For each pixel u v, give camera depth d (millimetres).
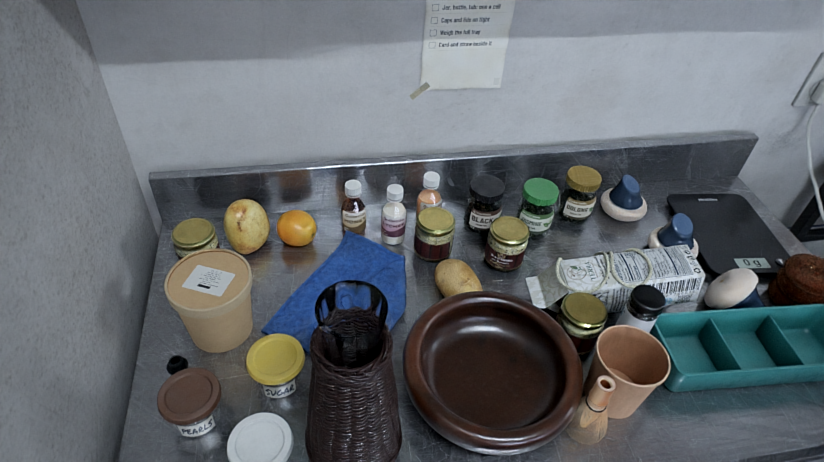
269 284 951
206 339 819
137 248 983
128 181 966
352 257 1000
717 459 772
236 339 843
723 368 858
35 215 629
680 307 965
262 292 938
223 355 847
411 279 977
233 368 832
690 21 1005
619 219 1100
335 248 1020
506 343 866
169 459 730
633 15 977
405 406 803
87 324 744
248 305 831
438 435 774
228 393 802
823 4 1032
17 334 570
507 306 856
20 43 629
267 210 1073
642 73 1063
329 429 629
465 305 855
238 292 789
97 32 835
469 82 1006
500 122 1081
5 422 535
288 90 955
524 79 1025
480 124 1076
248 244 966
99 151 842
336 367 566
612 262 897
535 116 1087
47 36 699
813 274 922
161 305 907
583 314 837
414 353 778
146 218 1053
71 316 698
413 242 1042
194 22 850
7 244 566
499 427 765
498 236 948
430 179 993
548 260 1028
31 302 603
